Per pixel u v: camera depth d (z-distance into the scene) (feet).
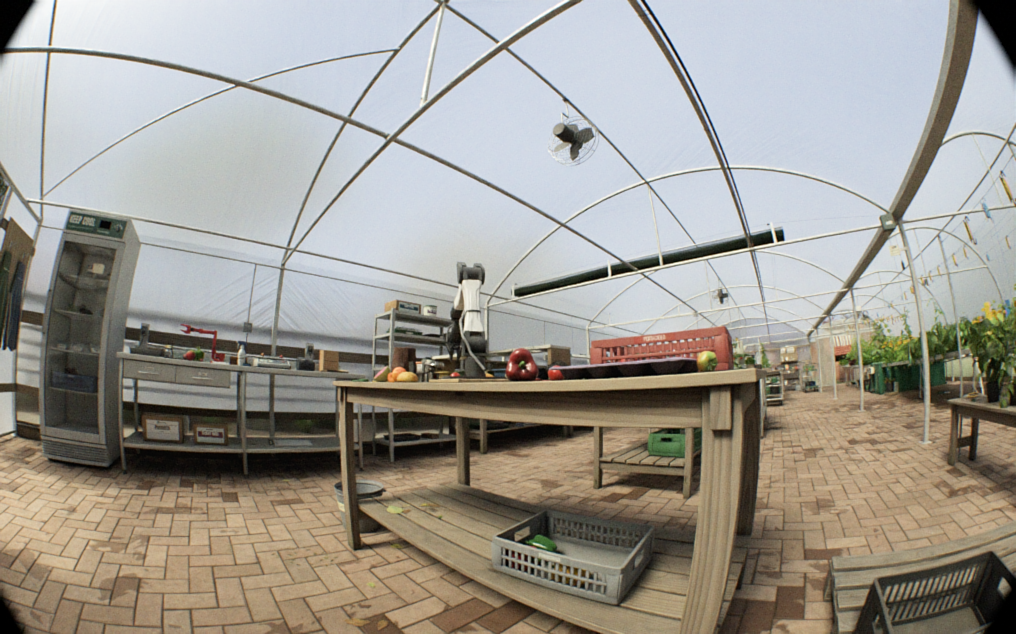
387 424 12.493
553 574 2.562
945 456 3.076
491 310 17.525
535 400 2.435
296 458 9.941
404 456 11.990
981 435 2.540
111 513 2.664
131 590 1.481
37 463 2.218
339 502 5.121
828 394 22.468
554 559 2.519
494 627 2.772
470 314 3.754
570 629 2.676
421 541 3.510
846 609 1.256
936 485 2.429
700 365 1.880
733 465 1.444
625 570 2.221
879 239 7.171
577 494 7.573
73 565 1.066
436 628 2.703
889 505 2.892
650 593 2.216
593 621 1.951
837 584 1.615
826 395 21.982
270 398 9.599
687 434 6.582
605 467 7.857
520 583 2.627
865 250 8.783
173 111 4.620
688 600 1.407
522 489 8.198
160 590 1.800
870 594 0.961
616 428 19.052
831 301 17.142
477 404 2.836
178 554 2.679
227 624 1.863
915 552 1.238
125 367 4.888
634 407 1.927
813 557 2.721
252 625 2.016
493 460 11.783
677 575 2.416
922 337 4.924
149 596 1.591
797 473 6.179
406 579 3.705
